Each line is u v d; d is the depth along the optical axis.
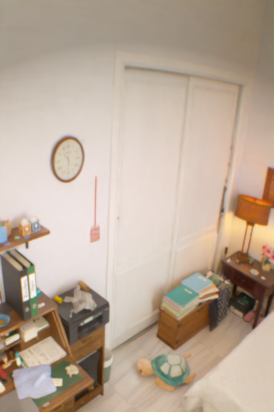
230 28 2.791
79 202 2.500
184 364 3.346
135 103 2.533
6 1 1.501
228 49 2.903
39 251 2.426
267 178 3.750
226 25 2.736
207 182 3.638
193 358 3.695
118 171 2.616
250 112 3.622
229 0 2.618
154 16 2.182
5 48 1.617
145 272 3.560
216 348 3.843
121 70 2.206
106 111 2.304
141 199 3.064
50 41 1.775
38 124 1.988
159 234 3.468
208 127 3.250
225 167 3.764
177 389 3.351
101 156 2.457
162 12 2.210
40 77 1.846
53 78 1.908
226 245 4.501
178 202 3.413
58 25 1.757
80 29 1.864
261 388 2.632
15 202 2.120
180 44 2.476
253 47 3.161
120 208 2.916
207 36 2.637
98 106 2.238
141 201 3.075
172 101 2.800
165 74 2.604
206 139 3.309
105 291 3.128
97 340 2.834
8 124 1.848
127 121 2.561
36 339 2.462
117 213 2.827
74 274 2.769
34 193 2.194
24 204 2.175
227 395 2.580
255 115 3.591
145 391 3.306
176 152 3.129
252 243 4.251
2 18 1.528
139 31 2.161
